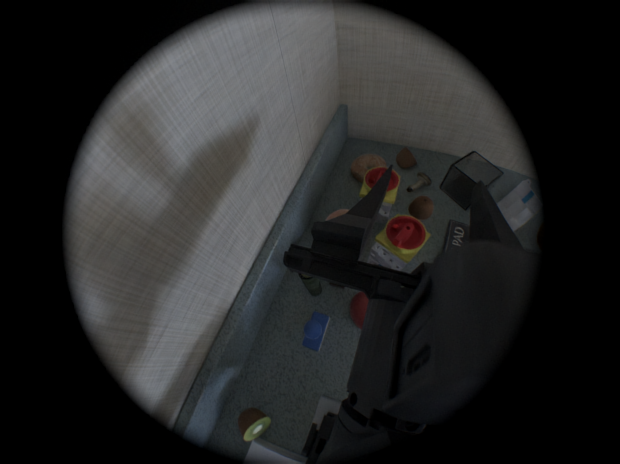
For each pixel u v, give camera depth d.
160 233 0.170
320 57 0.342
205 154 0.191
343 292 0.384
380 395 0.081
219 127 0.196
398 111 0.465
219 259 0.254
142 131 0.132
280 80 0.261
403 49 0.347
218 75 0.174
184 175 0.177
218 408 0.300
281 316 0.381
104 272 0.132
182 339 0.225
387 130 0.521
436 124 0.452
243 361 0.345
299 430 0.289
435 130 0.466
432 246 0.397
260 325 0.373
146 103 0.128
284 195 0.369
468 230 0.383
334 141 0.480
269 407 0.312
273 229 0.357
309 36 0.288
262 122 0.255
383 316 0.099
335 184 0.509
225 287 0.280
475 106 0.376
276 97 0.265
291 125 0.323
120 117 0.115
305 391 0.316
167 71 0.132
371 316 0.107
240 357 0.330
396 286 0.093
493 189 0.432
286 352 0.350
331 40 0.360
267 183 0.307
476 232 0.132
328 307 0.376
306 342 0.336
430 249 0.395
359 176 0.486
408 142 0.526
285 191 0.368
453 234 0.384
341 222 0.113
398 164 0.489
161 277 0.182
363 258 0.409
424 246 0.399
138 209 0.147
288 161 0.348
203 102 0.171
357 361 0.101
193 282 0.222
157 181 0.155
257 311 0.345
